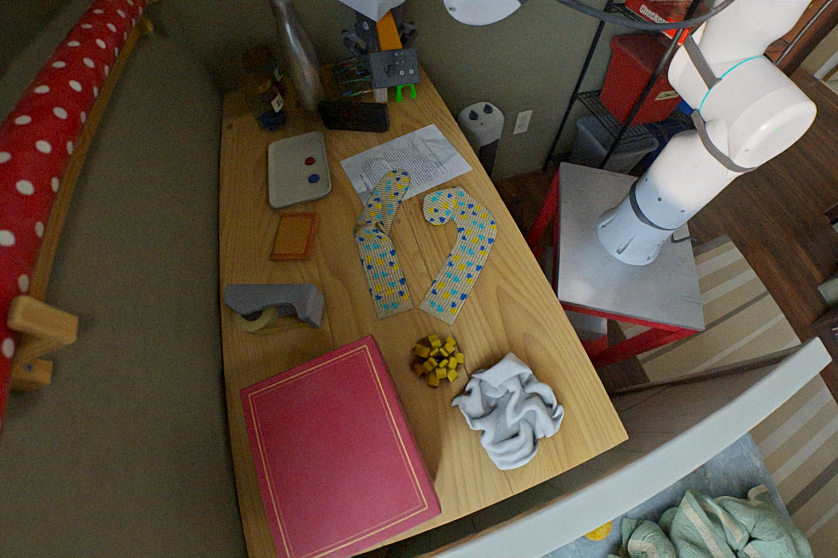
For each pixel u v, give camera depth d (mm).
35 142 160
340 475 287
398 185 610
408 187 609
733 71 341
